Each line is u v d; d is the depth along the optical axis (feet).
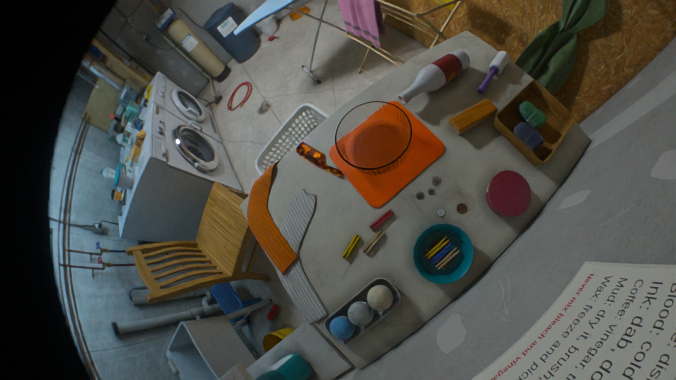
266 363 1.883
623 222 0.677
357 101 2.133
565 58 2.444
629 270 0.454
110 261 1.447
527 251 1.445
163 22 1.767
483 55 2.175
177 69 4.267
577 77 2.741
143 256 1.887
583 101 3.006
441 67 1.866
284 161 2.076
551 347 0.527
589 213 1.036
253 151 5.390
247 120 5.591
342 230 1.942
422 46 5.646
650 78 1.058
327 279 1.884
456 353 1.014
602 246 0.725
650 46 1.002
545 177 1.926
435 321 1.686
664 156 0.551
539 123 1.820
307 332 1.937
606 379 0.257
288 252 1.906
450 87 2.112
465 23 3.810
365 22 3.135
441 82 1.934
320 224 1.960
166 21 1.850
